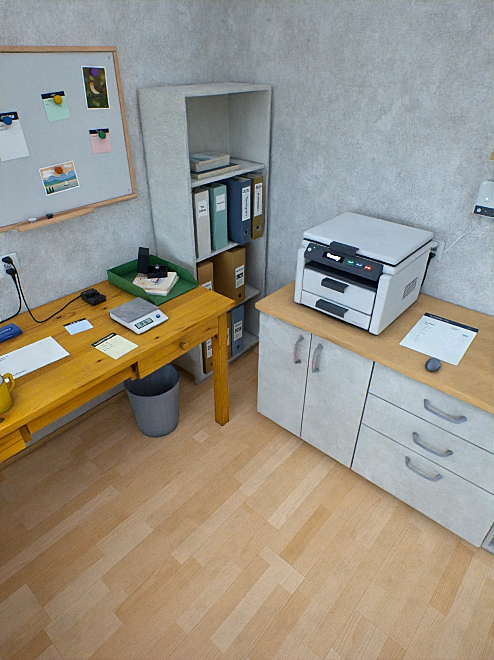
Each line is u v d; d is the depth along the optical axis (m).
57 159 1.659
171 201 1.949
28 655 1.398
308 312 1.786
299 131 2.021
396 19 1.568
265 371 2.049
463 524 1.630
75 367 1.475
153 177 1.963
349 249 1.551
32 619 1.486
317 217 2.156
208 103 2.072
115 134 1.800
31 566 1.637
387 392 1.606
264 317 1.890
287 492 1.913
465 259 1.763
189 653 1.405
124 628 1.464
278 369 1.977
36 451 2.101
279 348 1.910
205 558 1.665
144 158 1.962
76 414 2.230
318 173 2.048
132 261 2.056
